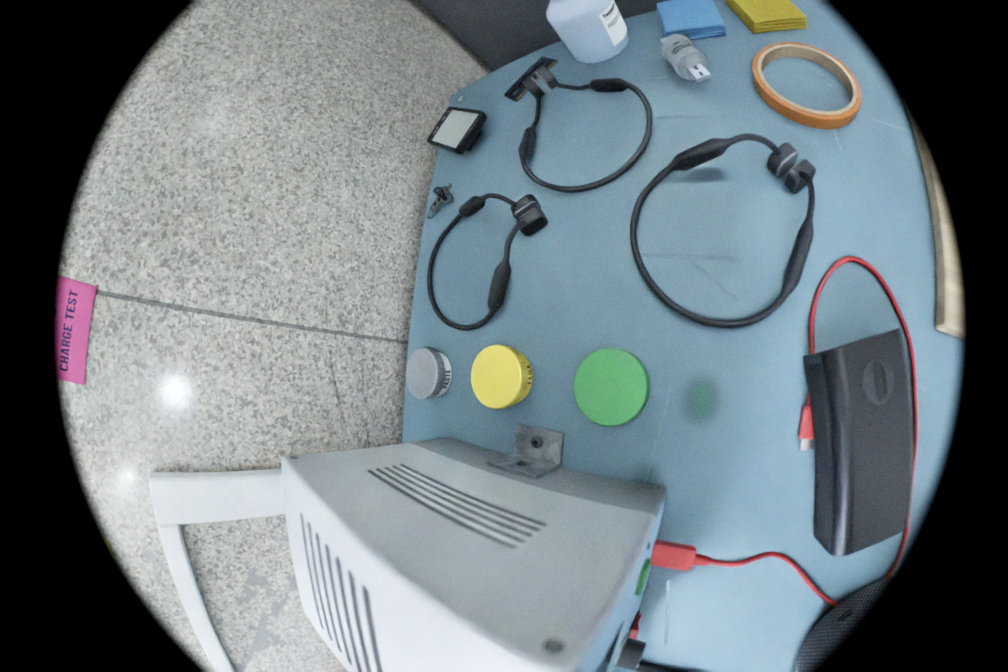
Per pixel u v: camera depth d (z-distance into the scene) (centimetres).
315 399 25.4
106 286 9.7
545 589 7.5
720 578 12.8
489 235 27.3
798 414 12.3
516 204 23.6
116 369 10.5
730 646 10.6
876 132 8.7
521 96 27.5
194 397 16.1
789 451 12.3
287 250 23.1
